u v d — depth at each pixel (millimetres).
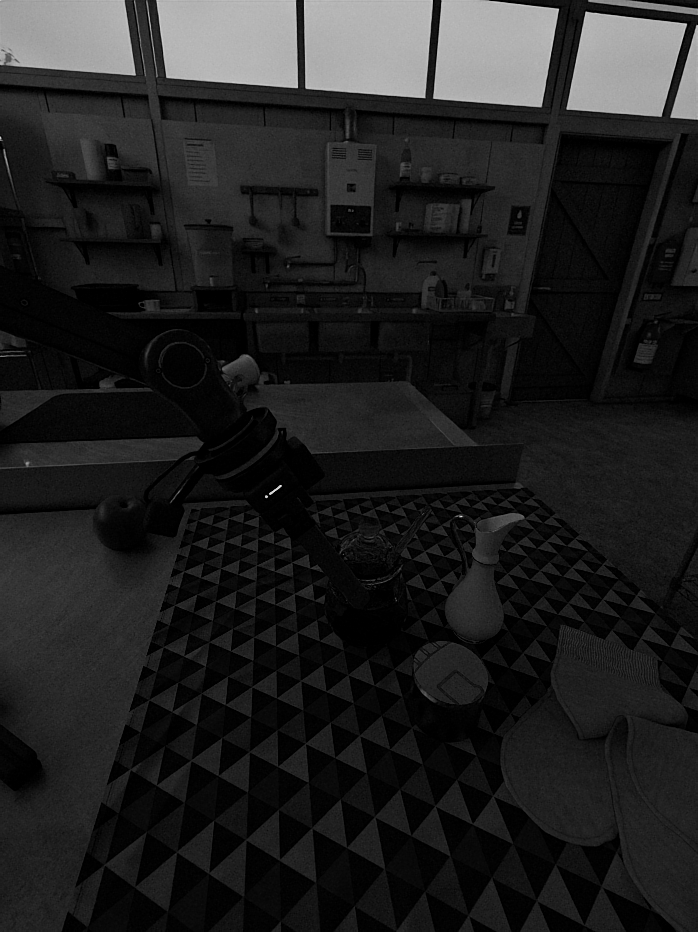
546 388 4182
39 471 629
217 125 2803
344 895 263
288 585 510
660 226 3537
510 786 317
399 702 378
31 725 354
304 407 1115
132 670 403
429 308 3354
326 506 673
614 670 409
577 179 3384
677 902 255
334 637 441
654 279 3678
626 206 3552
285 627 452
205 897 261
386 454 706
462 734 342
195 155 2853
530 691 390
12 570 526
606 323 3981
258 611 472
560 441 3311
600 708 352
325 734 351
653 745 328
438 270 3414
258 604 481
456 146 3062
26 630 443
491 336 3365
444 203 3211
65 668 404
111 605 477
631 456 3079
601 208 3528
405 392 1253
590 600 496
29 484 635
